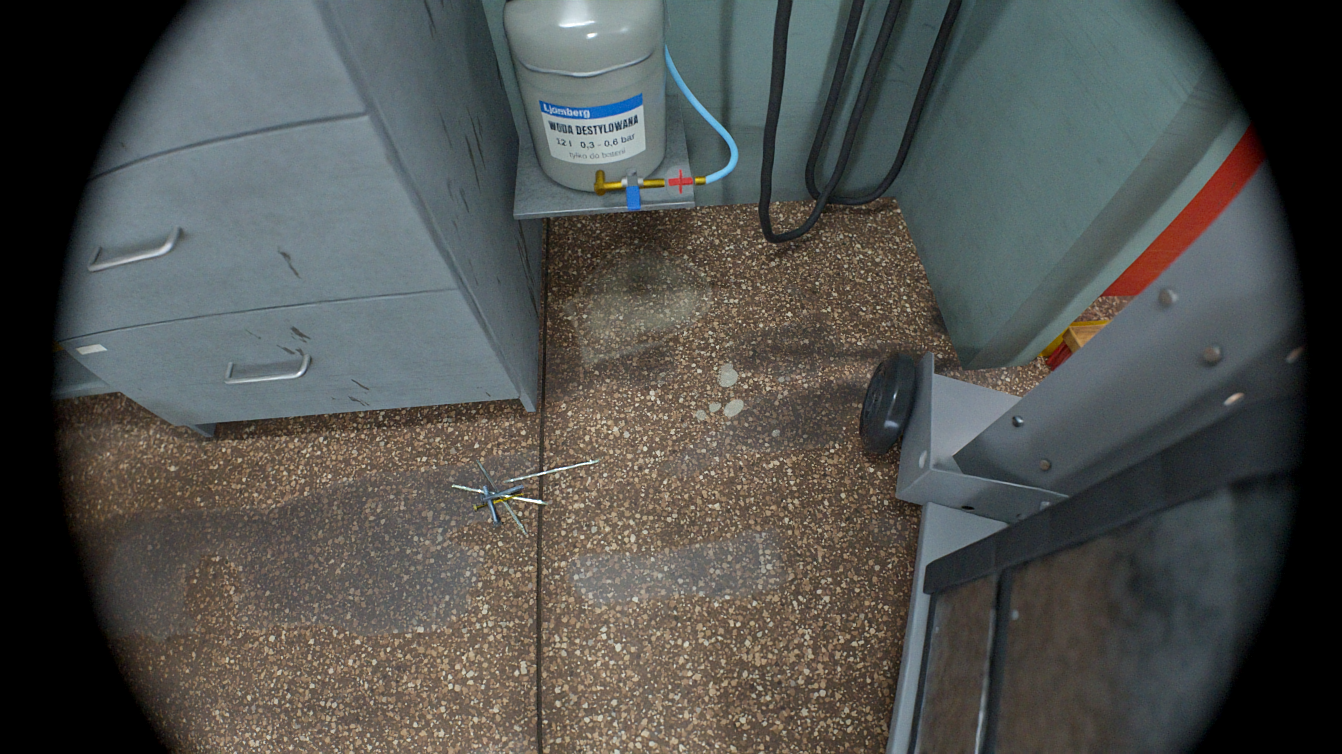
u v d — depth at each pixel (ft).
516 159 3.384
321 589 2.910
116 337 2.184
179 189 1.574
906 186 4.133
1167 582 1.113
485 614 2.877
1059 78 2.393
